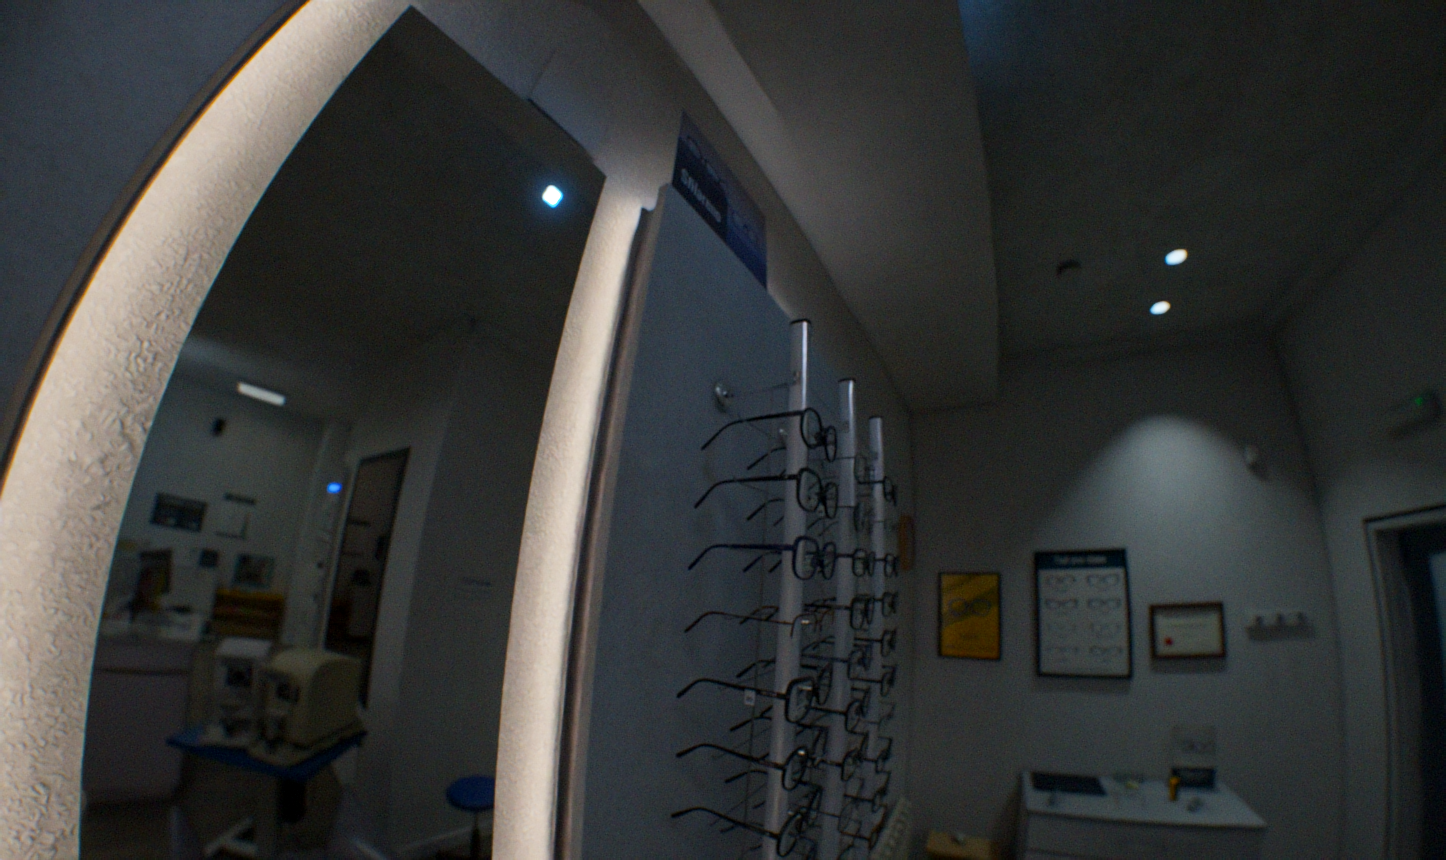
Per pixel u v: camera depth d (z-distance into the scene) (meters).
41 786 0.096
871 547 0.867
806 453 0.541
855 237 1.331
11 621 0.105
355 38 0.293
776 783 0.425
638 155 0.666
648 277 0.532
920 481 2.611
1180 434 1.846
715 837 0.513
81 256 0.117
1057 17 0.770
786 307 1.136
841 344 1.545
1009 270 1.735
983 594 2.208
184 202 0.198
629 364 0.499
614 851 0.370
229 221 0.226
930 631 2.312
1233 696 1.374
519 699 0.406
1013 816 1.742
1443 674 0.697
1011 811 1.757
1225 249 1.305
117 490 0.165
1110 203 1.273
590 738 0.376
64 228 0.108
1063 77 0.911
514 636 0.415
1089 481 2.069
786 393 0.855
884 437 2.016
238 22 0.165
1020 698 1.939
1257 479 1.566
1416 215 0.693
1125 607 1.788
